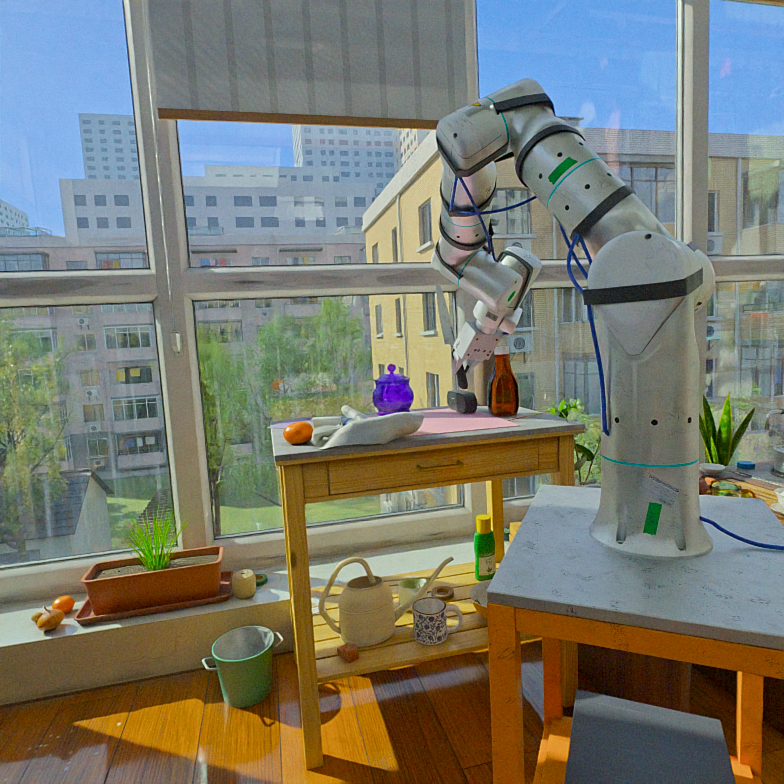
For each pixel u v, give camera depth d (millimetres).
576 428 1288
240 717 1412
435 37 1839
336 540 1994
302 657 1200
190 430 1833
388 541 2044
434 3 1829
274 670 1606
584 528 801
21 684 1516
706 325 2302
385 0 1789
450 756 1245
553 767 935
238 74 1700
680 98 2215
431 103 1856
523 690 1458
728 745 1233
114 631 1563
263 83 1720
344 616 1332
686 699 1145
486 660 1599
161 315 1778
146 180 1732
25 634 1550
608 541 727
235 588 1684
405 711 1401
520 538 776
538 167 819
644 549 691
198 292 1800
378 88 1808
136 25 1684
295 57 1736
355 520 2034
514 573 666
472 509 2116
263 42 1710
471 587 1606
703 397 2247
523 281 1254
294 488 1161
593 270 697
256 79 1714
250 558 1923
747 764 916
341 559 1955
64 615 1586
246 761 1263
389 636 1358
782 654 511
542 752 987
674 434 679
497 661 632
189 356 1812
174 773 1239
